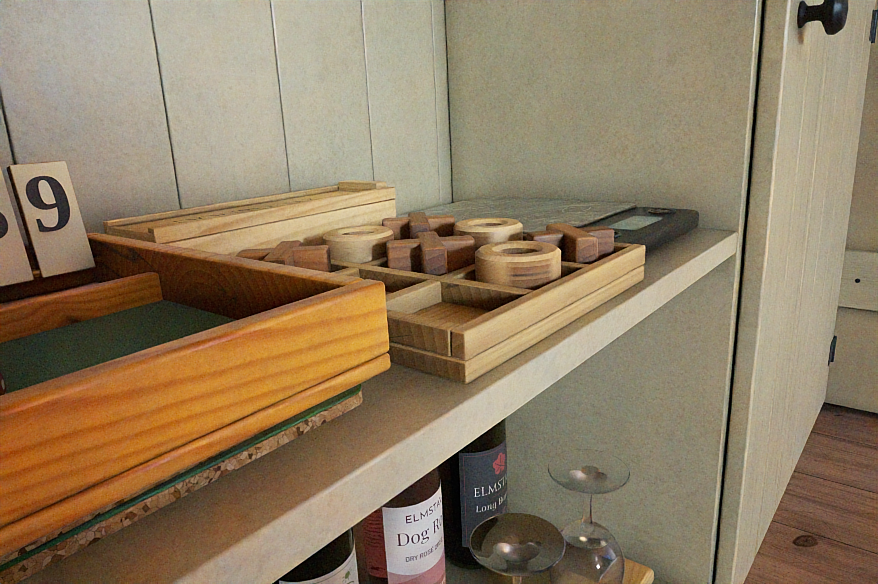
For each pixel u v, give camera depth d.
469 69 0.634
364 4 0.552
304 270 0.246
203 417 0.174
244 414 0.185
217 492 0.182
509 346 0.267
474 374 0.249
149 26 0.410
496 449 0.635
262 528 0.166
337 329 0.209
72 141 0.383
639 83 0.534
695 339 0.558
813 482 0.941
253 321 0.186
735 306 0.537
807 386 0.833
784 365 0.660
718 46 0.490
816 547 0.803
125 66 0.402
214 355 0.174
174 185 0.438
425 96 0.631
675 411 0.586
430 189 0.657
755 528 0.659
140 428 0.160
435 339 0.250
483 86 0.628
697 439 0.579
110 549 0.159
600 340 0.322
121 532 0.166
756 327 0.534
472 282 0.312
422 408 0.229
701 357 0.558
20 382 0.215
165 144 0.429
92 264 0.338
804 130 0.572
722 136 0.504
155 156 0.425
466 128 0.653
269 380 0.190
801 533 0.831
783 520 0.859
